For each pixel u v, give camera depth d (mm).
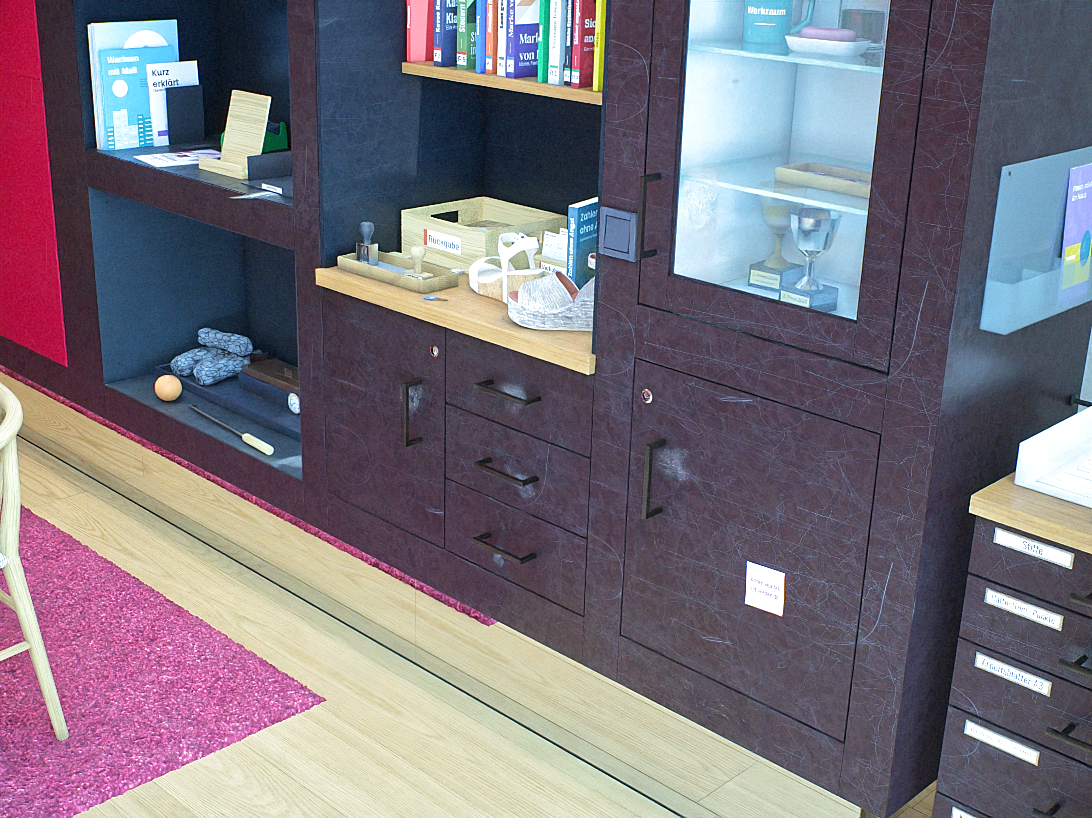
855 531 2219
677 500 2470
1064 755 2066
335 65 2920
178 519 3952
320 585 3518
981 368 2126
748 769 2636
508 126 3215
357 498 3147
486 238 2974
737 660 2457
